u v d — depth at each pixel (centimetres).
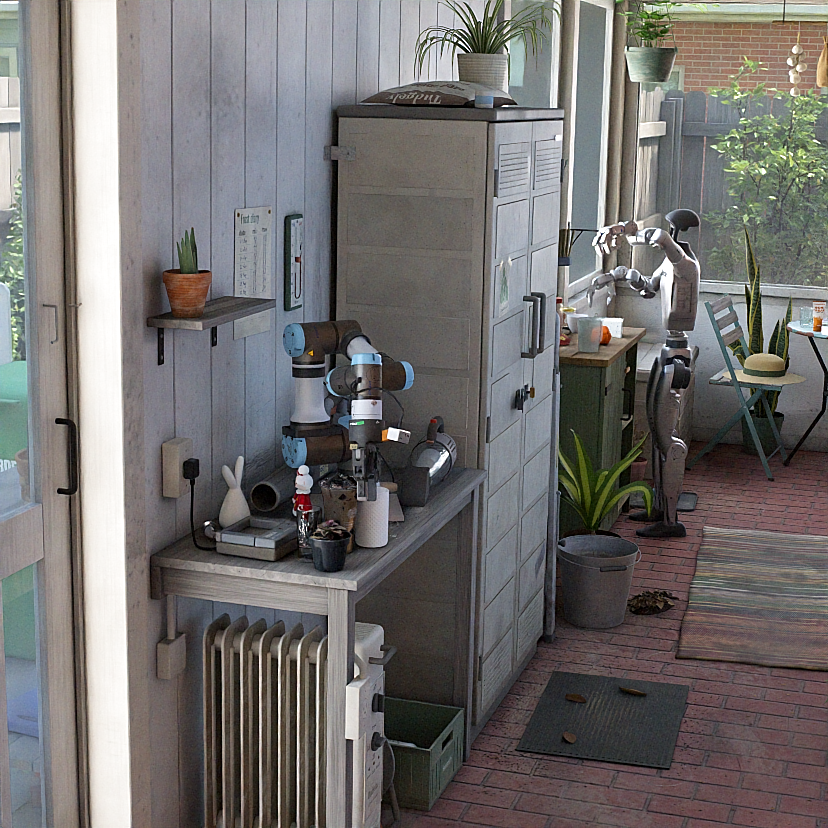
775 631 520.7
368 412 320.2
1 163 276.6
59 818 312.8
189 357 333.0
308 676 334.4
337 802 320.7
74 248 297.3
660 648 504.2
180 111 319.0
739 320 792.1
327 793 321.0
